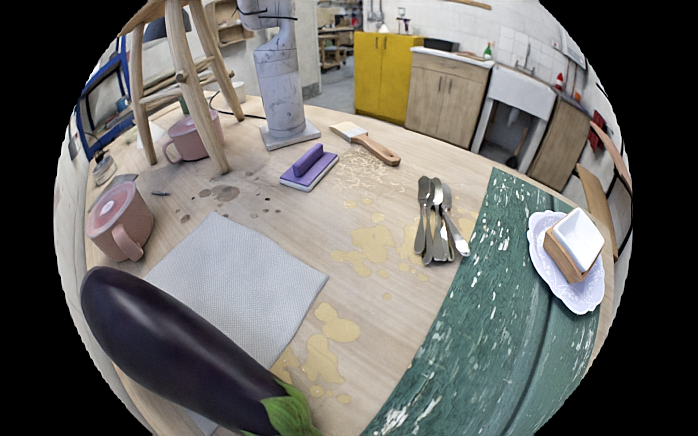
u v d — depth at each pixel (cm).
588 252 22.5
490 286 24.8
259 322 23.1
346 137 49.0
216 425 14.6
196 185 41.2
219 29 172.7
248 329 22.5
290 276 27.2
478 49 170.9
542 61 132.1
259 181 40.8
